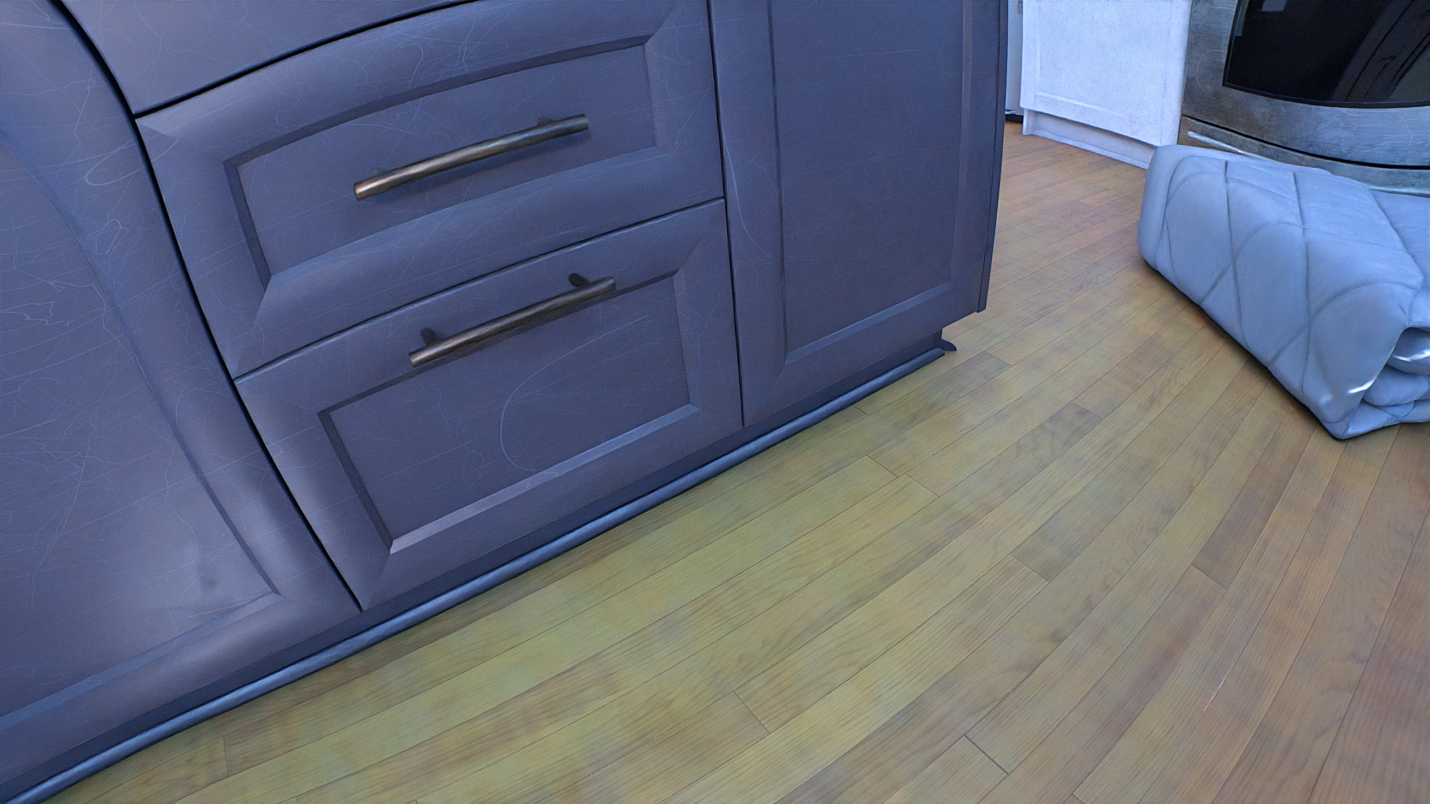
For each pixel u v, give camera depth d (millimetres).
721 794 516
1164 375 924
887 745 536
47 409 329
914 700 569
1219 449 774
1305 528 632
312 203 401
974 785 491
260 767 523
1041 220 1450
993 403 912
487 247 487
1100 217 1458
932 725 546
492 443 577
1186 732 477
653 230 563
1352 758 423
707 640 649
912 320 828
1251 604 569
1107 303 1116
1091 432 838
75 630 395
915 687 580
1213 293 997
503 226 487
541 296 533
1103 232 1382
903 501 778
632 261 566
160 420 389
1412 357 674
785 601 680
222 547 461
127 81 282
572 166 502
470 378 537
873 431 889
